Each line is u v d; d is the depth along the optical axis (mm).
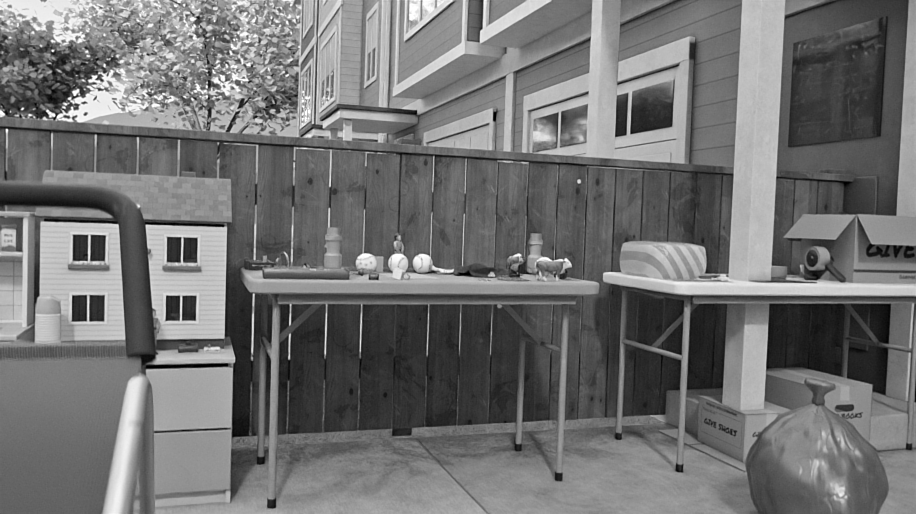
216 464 2477
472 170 3385
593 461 3101
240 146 3071
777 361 3963
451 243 3372
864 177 3976
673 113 5623
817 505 2278
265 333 2893
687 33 5501
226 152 3055
